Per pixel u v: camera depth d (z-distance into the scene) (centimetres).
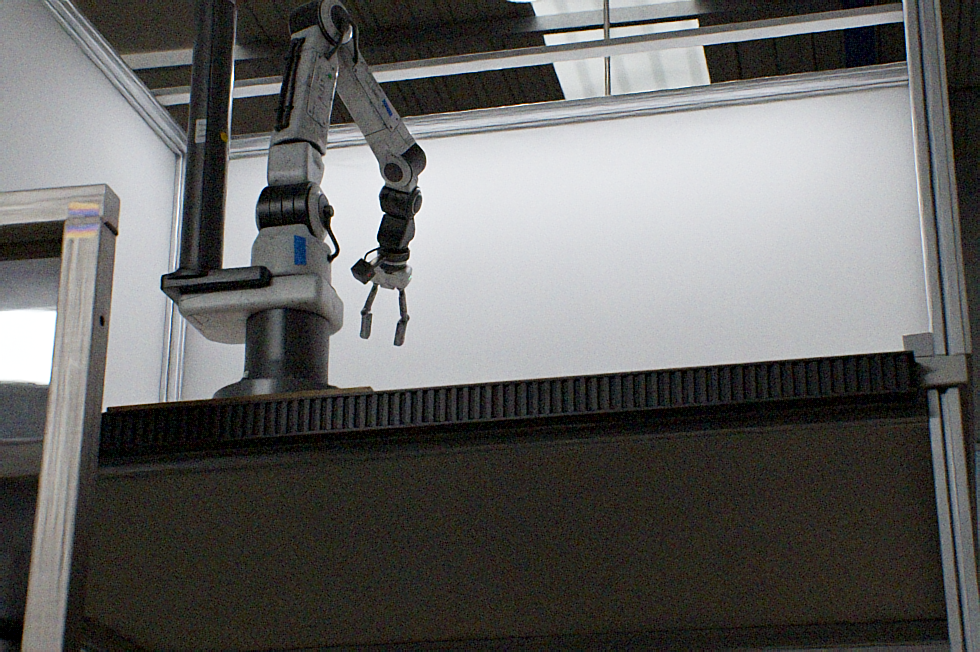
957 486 190.9
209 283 228.2
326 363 229.3
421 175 346.9
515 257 336.5
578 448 204.2
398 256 264.2
